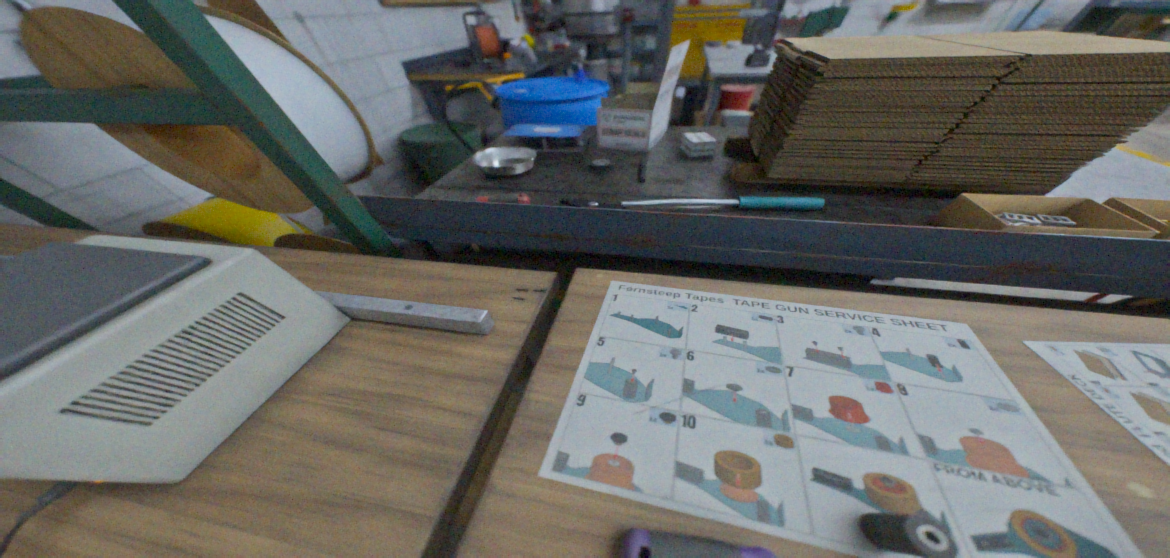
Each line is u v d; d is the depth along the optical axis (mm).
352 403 350
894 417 299
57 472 227
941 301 408
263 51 560
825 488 259
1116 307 530
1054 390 314
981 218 456
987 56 427
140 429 263
